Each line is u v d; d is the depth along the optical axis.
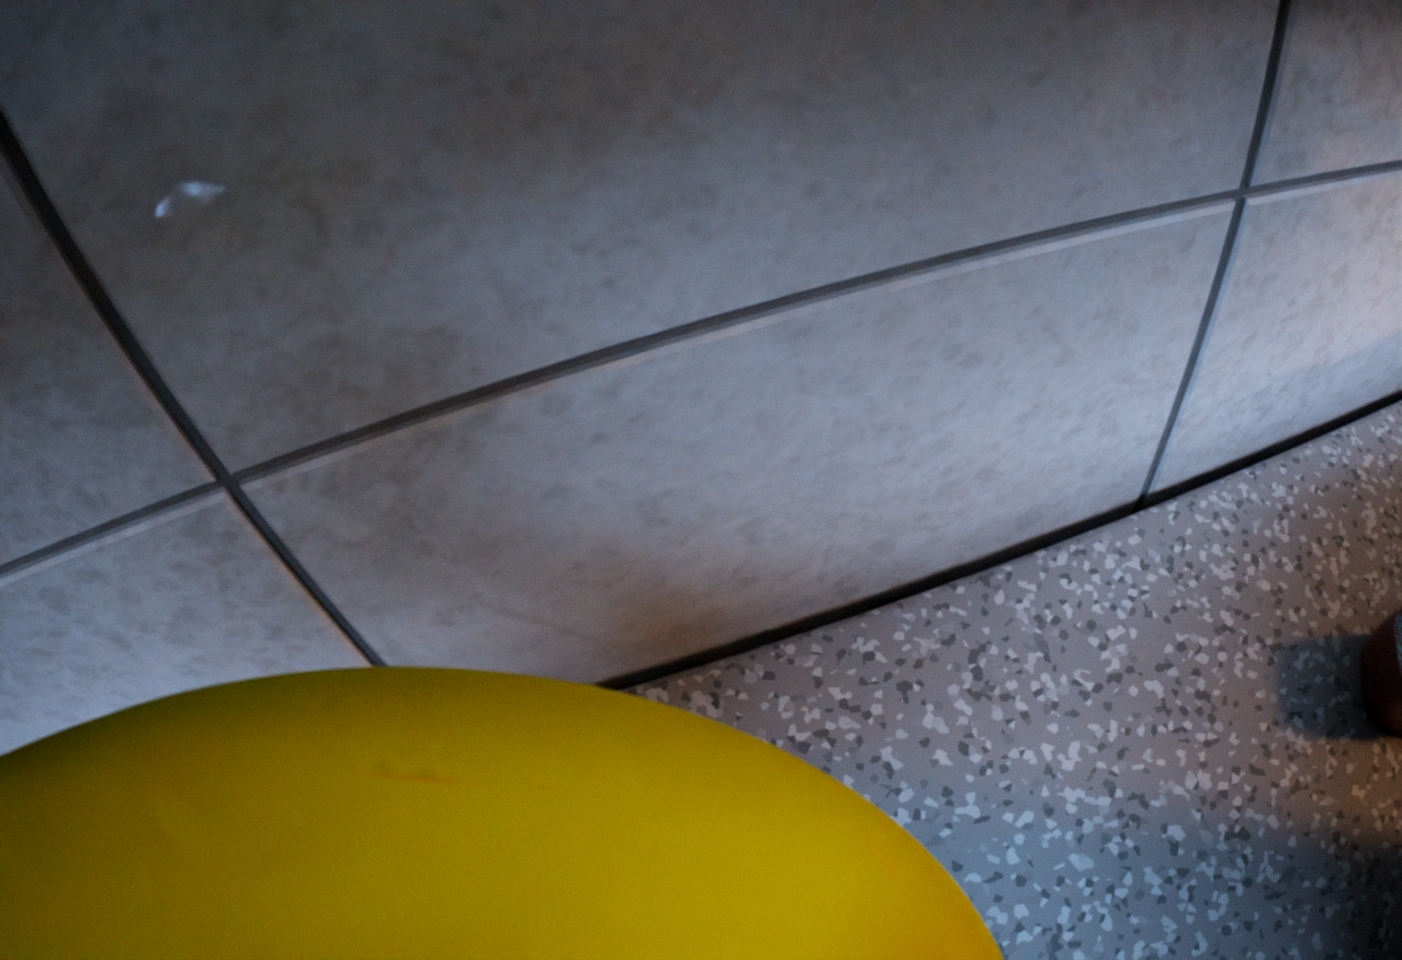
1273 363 0.217
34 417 0.121
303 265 0.121
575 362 0.155
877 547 0.224
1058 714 0.201
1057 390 0.196
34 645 0.161
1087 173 0.150
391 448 0.154
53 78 0.085
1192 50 0.132
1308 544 0.215
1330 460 0.229
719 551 0.205
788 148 0.131
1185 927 0.166
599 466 0.173
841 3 0.114
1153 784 0.187
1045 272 0.166
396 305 0.132
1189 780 0.186
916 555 0.232
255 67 0.096
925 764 0.198
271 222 0.114
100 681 0.177
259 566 0.166
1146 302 0.182
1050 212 0.155
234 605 0.172
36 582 0.148
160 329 0.120
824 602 0.236
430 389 0.147
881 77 0.125
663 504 0.187
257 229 0.114
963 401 0.190
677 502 0.188
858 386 0.177
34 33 0.079
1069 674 0.206
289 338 0.130
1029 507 0.231
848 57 0.121
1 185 0.091
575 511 0.181
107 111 0.092
